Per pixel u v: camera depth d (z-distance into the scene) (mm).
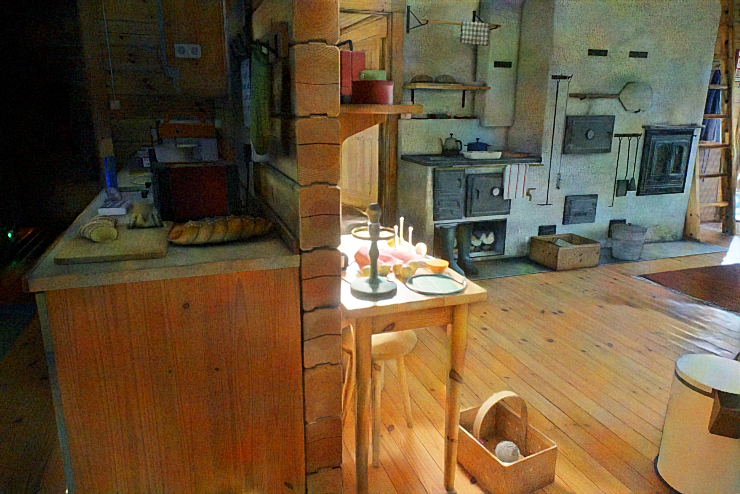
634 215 4867
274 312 1323
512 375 2529
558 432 2092
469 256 4090
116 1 3598
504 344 2857
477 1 4493
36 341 2845
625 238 4398
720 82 5520
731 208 5349
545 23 4176
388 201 4666
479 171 4181
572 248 4127
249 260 1268
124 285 1183
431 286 1587
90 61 3617
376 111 1306
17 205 5192
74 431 1226
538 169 4369
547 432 2091
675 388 1753
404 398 2049
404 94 4474
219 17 2745
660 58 4521
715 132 5629
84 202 5542
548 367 2610
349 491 1761
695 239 5193
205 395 1315
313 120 1240
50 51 5119
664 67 4559
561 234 4503
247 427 1377
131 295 1193
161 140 3420
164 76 3809
